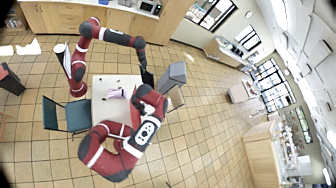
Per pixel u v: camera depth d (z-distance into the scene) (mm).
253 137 2986
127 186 1278
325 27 544
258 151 2781
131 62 2323
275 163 2209
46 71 1240
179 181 1699
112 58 2105
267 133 2589
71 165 1013
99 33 520
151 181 1485
